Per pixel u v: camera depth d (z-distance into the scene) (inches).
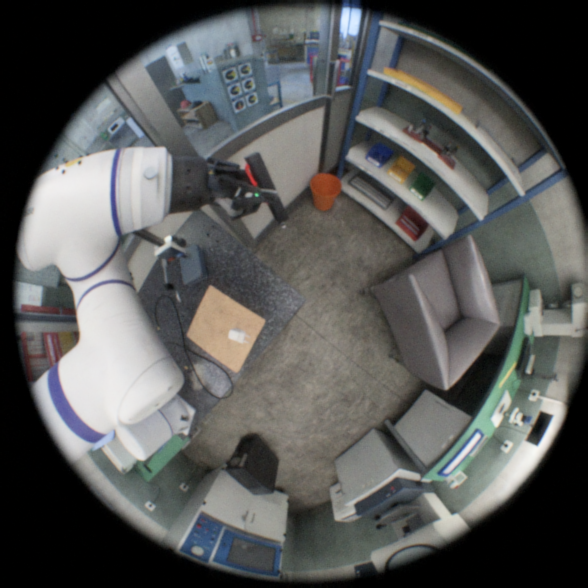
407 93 16.57
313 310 53.27
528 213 13.28
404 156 36.54
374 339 52.20
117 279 4.58
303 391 50.42
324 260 54.96
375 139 37.86
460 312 34.28
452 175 22.60
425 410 37.01
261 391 50.36
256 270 20.93
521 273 25.08
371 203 51.57
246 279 20.81
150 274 20.97
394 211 51.35
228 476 36.77
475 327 27.10
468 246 27.90
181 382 5.29
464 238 28.75
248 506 26.23
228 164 7.91
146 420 11.01
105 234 3.17
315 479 45.05
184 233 21.63
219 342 19.80
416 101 17.29
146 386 3.43
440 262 36.26
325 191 55.19
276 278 20.81
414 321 28.44
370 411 49.28
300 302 20.50
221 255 21.17
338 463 42.43
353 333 52.46
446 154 22.59
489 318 25.99
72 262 2.12
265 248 55.44
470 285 29.19
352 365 51.33
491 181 19.26
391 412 49.00
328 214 56.80
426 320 24.93
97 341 2.82
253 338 19.88
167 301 20.51
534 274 19.30
